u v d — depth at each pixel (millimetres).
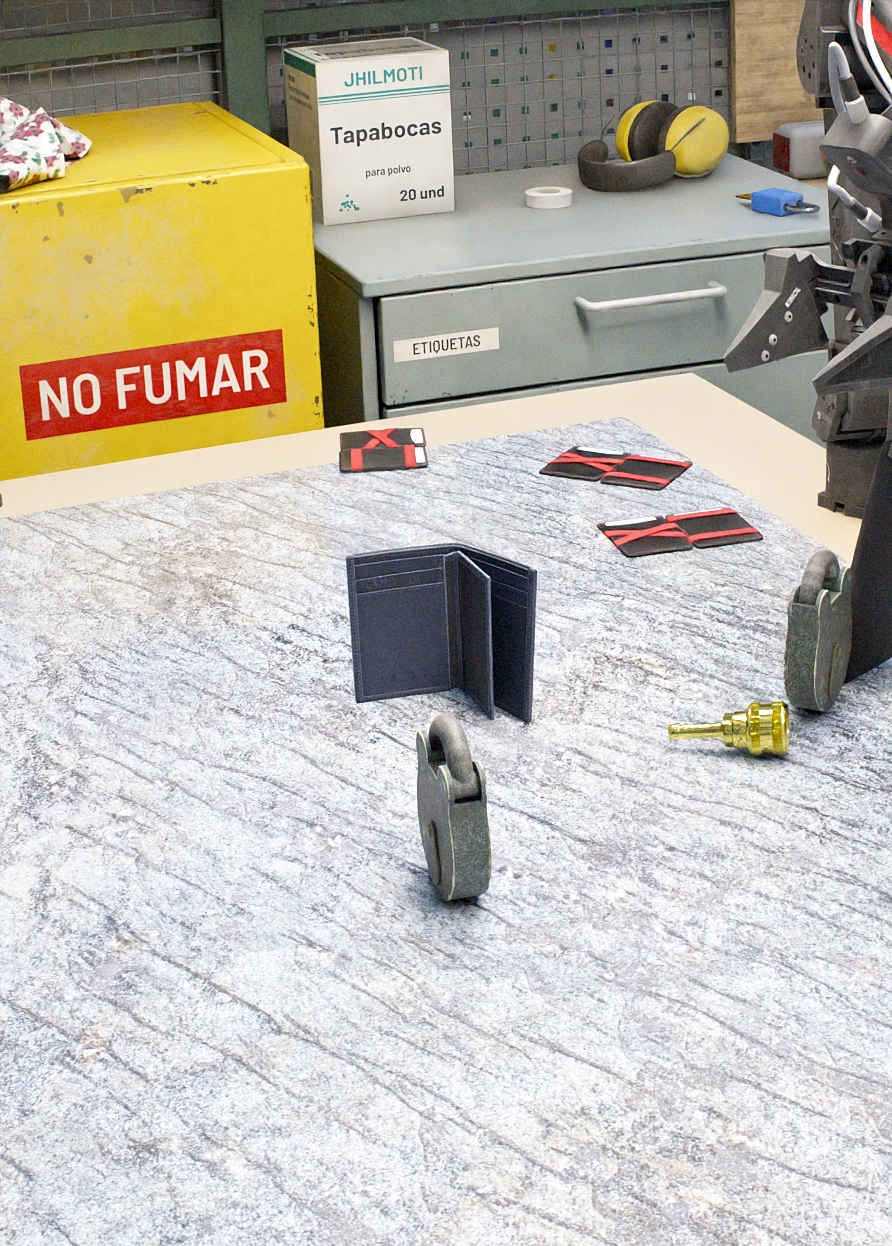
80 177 2068
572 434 1960
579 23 2619
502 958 1157
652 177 2455
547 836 1280
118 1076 1065
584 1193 966
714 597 1602
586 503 1794
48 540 1765
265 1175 987
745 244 2254
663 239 2247
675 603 1594
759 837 1267
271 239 2097
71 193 2016
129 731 1430
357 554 1425
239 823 1308
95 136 2273
